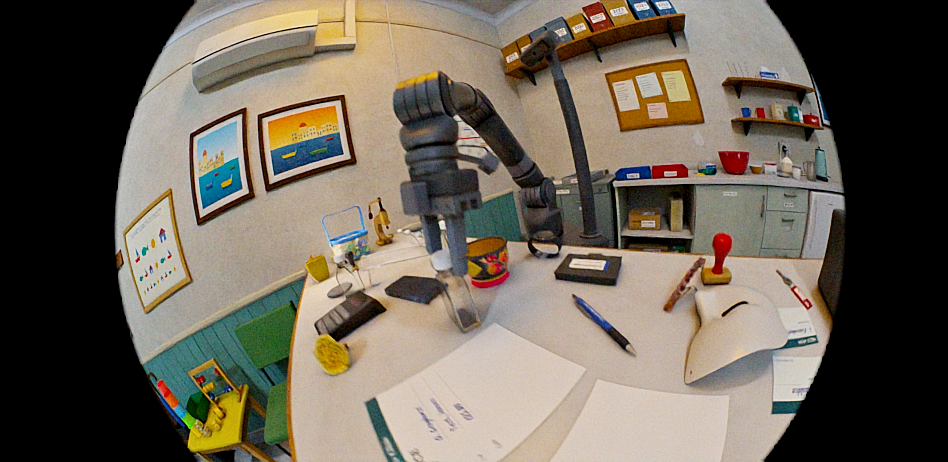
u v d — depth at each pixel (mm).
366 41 910
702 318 131
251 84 476
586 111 1591
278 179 718
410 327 313
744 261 158
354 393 181
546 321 259
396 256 739
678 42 669
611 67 1228
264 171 649
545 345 218
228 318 470
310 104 771
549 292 321
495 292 365
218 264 468
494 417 142
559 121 1825
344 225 995
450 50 1375
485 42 1623
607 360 166
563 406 136
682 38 618
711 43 431
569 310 265
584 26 1025
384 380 205
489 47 1683
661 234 1125
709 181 733
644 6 583
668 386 102
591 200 674
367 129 1040
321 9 596
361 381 202
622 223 1409
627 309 222
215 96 306
